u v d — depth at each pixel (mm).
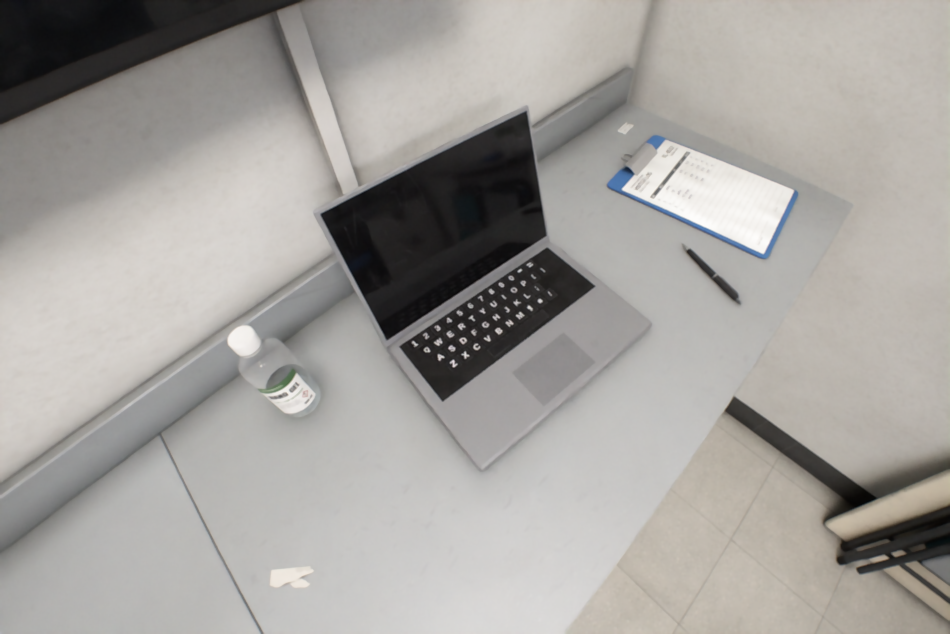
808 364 1091
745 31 752
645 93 983
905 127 659
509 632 410
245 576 449
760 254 681
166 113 369
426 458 519
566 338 591
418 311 602
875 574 1134
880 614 1077
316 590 439
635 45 895
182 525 482
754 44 755
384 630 416
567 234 731
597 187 800
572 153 867
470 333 602
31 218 337
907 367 890
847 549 1161
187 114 382
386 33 479
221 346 546
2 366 381
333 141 496
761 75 778
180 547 467
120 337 456
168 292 470
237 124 421
